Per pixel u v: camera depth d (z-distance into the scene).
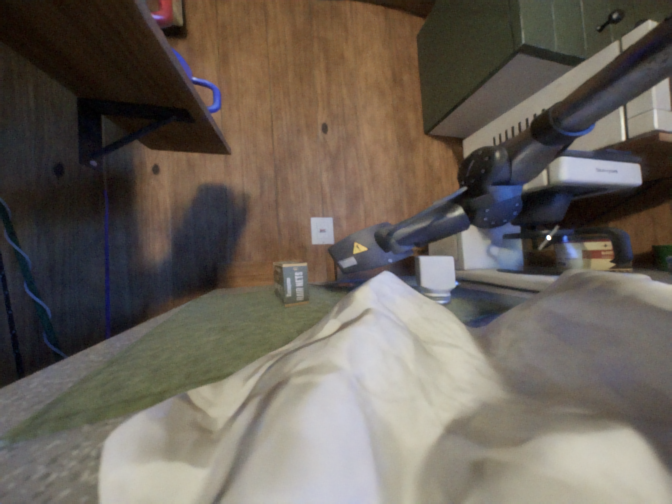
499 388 0.109
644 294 0.081
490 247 0.470
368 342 0.093
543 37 0.400
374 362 0.083
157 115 0.241
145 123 0.258
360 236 0.277
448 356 0.134
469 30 0.495
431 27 0.618
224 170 0.543
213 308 0.294
